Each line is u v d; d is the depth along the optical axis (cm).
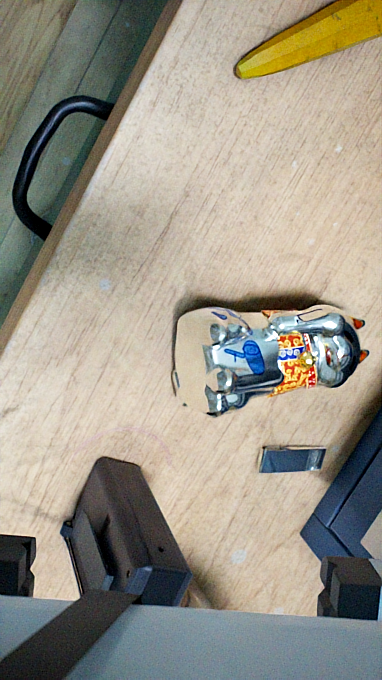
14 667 7.0
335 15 38.0
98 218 40.4
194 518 50.9
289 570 55.9
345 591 13.7
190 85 39.2
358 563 14.8
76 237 40.4
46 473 45.6
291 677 8.7
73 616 9.1
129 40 105.5
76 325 42.4
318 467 52.2
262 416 49.4
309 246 45.4
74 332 42.6
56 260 40.6
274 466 50.4
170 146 40.1
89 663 8.7
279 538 54.3
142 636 9.4
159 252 42.3
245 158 41.8
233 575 54.2
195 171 41.1
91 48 104.2
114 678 8.4
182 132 40.0
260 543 53.8
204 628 9.7
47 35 115.3
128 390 45.2
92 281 41.7
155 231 41.7
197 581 53.3
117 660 8.8
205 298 44.5
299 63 39.1
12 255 112.1
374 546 43.3
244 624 9.9
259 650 9.2
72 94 105.8
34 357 42.4
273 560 54.9
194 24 38.0
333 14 38.0
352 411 51.8
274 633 9.7
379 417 52.0
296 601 57.5
